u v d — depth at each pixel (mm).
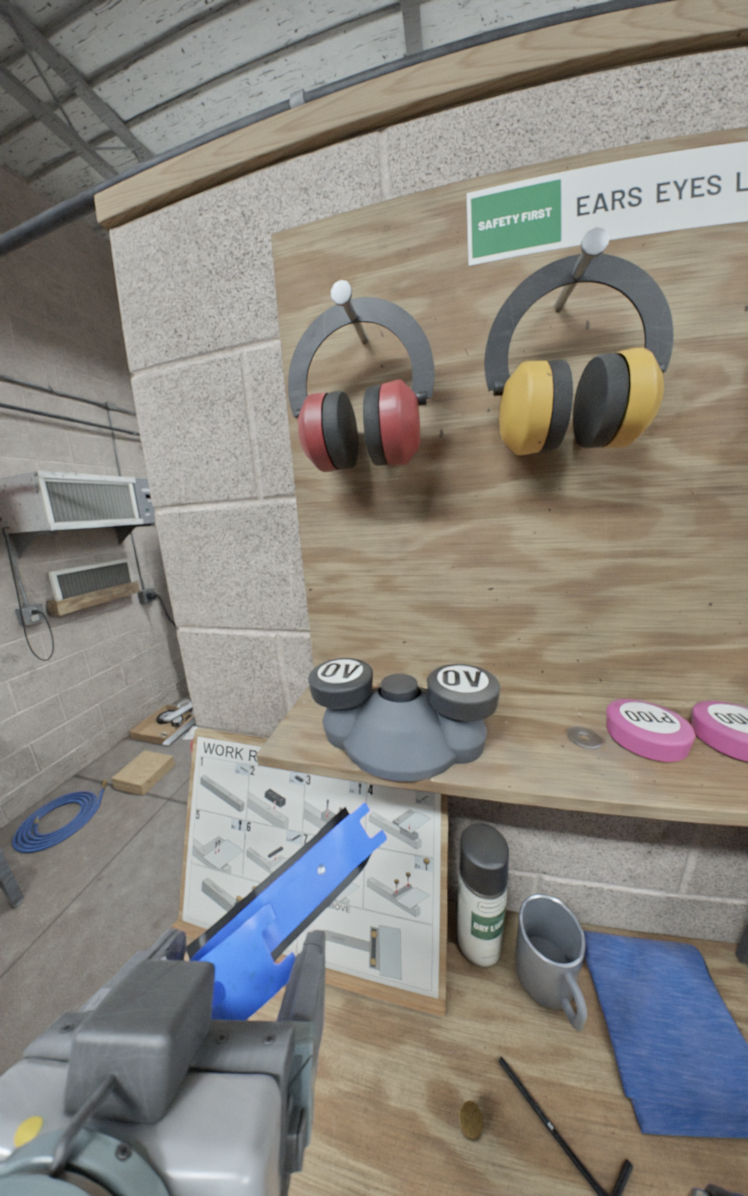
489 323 327
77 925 1148
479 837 418
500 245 309
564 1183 248
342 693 302
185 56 1193
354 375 370
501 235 307
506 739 323
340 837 281
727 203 259
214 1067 93
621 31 247
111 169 1379
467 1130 270
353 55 1265
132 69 1211
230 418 430
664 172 265
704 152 254
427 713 302
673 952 399
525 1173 257
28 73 1158
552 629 379
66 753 1887
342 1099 316
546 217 295
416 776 279
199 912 482
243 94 1382
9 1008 904
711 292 277
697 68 247
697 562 328
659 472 319
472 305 327
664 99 259
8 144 1414
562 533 354
